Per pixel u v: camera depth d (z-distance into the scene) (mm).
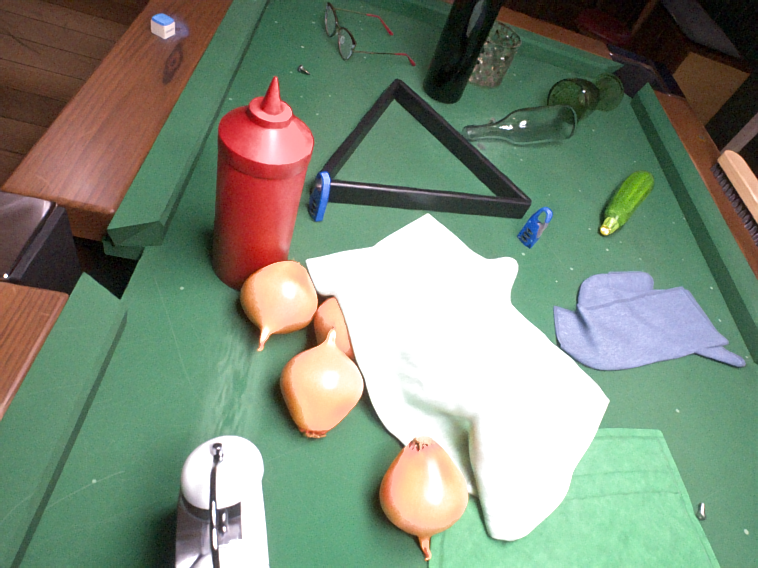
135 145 584
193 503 310
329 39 948
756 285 817
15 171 512
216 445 319
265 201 459
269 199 458
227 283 550
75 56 1849
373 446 496
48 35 1873
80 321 440
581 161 963
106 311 453
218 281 554
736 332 789
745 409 690
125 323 484
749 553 554
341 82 871
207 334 513
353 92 863
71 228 536
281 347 530
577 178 920
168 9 773
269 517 429
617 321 710
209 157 665
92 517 390
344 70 898
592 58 1200
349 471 474
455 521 426
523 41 1152
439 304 521
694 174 993
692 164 1018
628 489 553
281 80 820
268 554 412
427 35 1087
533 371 518
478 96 992
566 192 880
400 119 858
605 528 516
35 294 442
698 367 712
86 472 407
